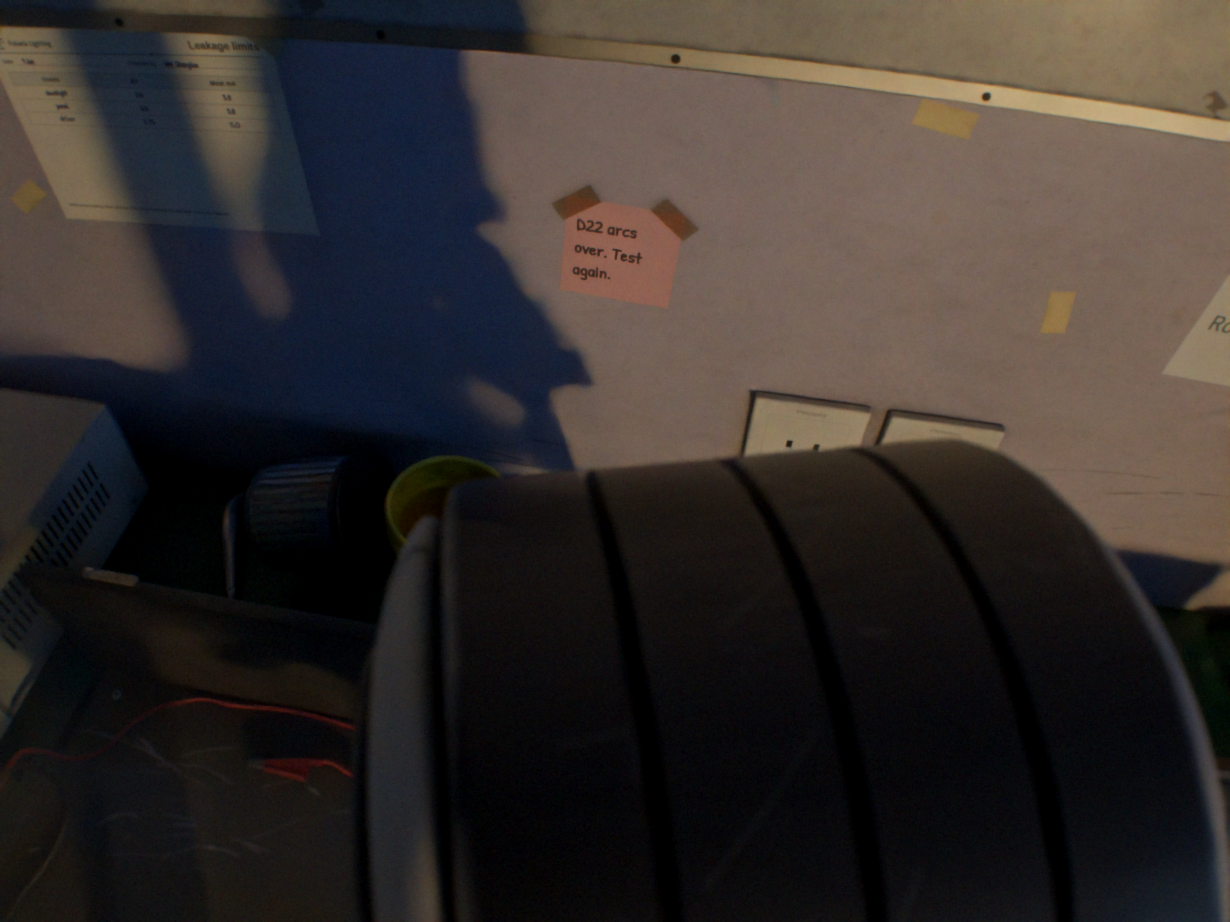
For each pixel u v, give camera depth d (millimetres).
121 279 682
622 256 589
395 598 72
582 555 68
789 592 65
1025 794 58
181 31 299
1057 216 514
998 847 56
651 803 57
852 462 81
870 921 56
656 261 588
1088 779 58
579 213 569
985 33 255
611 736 58
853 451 88
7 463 689
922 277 564
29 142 594
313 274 647
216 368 744
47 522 680
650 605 64
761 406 661
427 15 280
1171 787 58
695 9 266
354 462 709
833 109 491
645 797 56
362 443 787
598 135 528
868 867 56
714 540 69
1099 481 671
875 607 64
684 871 55
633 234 575
